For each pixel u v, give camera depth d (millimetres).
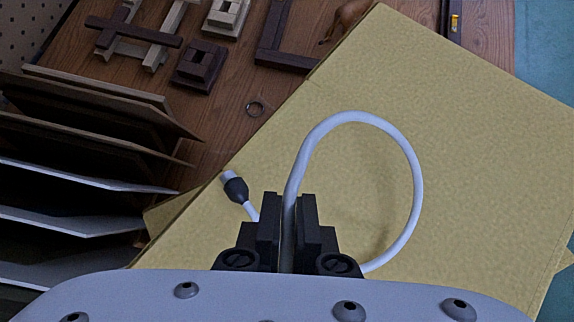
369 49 341
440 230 272
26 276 295
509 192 286
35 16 594
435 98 320
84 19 650
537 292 256
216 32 631
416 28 353
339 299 80
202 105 584
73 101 447
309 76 327
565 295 1295
